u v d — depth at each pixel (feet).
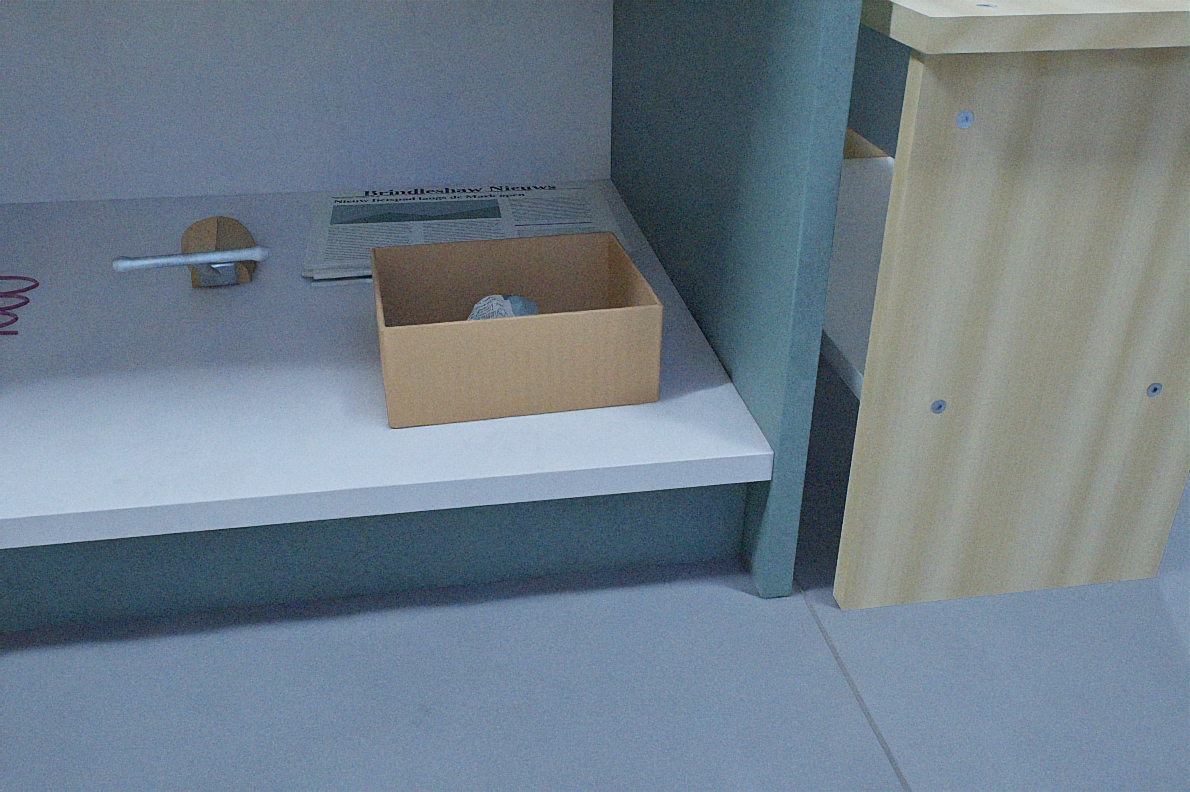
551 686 2.270
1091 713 2.223
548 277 2.845
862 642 2.401
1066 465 2.404
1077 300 2.202
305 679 2.281
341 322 2.902
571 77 3.834
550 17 3.726
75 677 2.280
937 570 2.486
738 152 2.447
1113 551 2.554
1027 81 1.960
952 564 2.485
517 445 2.359
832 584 2.578
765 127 2.250
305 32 3.614
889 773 2.079
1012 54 1.931
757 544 2.522
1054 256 2.144
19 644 2.367
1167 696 2.269
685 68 2.852
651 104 3.275
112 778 2.048
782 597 2.533
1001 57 1.930
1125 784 2.064
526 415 2.475
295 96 3.704
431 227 3.383
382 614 2.464
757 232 2.353
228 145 3.742
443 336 2.331
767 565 2.477
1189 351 2.313
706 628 2.435
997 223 2.086
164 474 2.243
